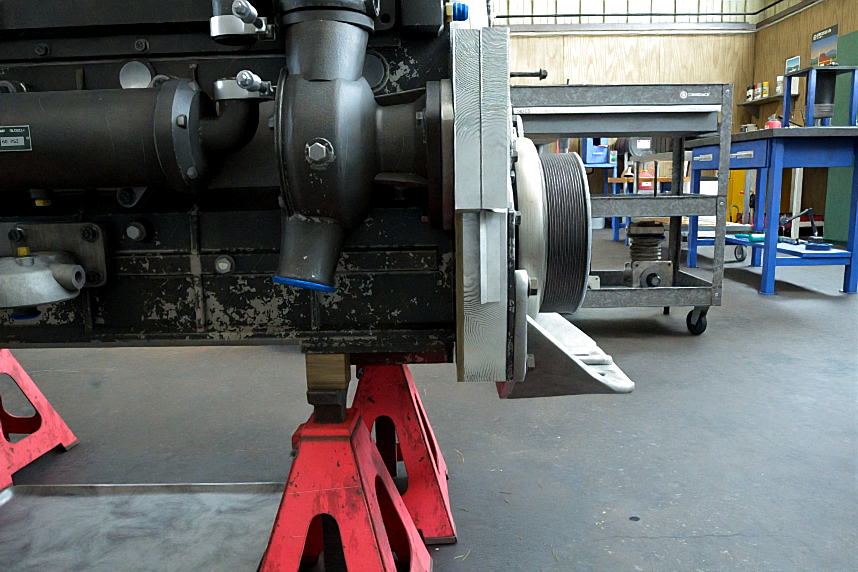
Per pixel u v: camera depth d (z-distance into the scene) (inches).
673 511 45.86
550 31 310.74
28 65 31.04
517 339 27.23
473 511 46.60
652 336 96.58
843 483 49.15
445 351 33.60
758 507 46.02
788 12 273.18
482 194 25.05
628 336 96.90
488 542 42.52
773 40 286.63
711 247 214.68
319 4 25.45
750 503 46.63
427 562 38.92
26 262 26.52
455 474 52.57
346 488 30.95
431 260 30.95
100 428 63.71
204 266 31.08
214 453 57.45
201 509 47.23
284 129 25.01
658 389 72.46
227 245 31.22
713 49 304.08
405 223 30.98
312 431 31.47
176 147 25.30
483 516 45.87
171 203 31.49
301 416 66.33
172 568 39.86
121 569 39.76
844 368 78.44
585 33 301.22
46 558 40.94
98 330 31.76
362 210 27.71
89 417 66.82
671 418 63.66
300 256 26.98
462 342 27.37
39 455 54.72
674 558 40.13
